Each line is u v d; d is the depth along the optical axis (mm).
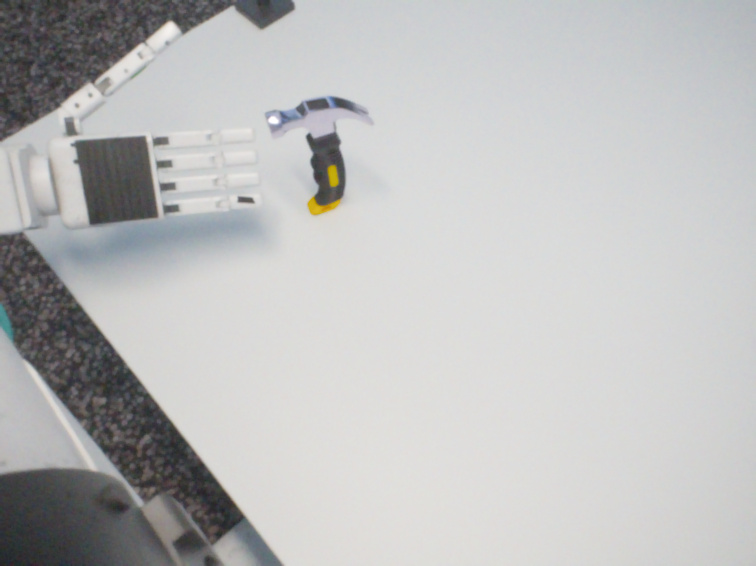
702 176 686
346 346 604
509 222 667
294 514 531
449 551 511
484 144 721
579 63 778
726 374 575
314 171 643
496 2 841
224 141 566
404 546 515
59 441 125
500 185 691
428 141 727
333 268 648
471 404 571
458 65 786
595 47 791
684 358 584
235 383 590
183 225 683
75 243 677
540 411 565
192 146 562
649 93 749
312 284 640
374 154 721
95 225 549
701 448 544
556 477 536
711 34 793
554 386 576
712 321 601
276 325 618
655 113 733
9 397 121
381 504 531
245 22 842
